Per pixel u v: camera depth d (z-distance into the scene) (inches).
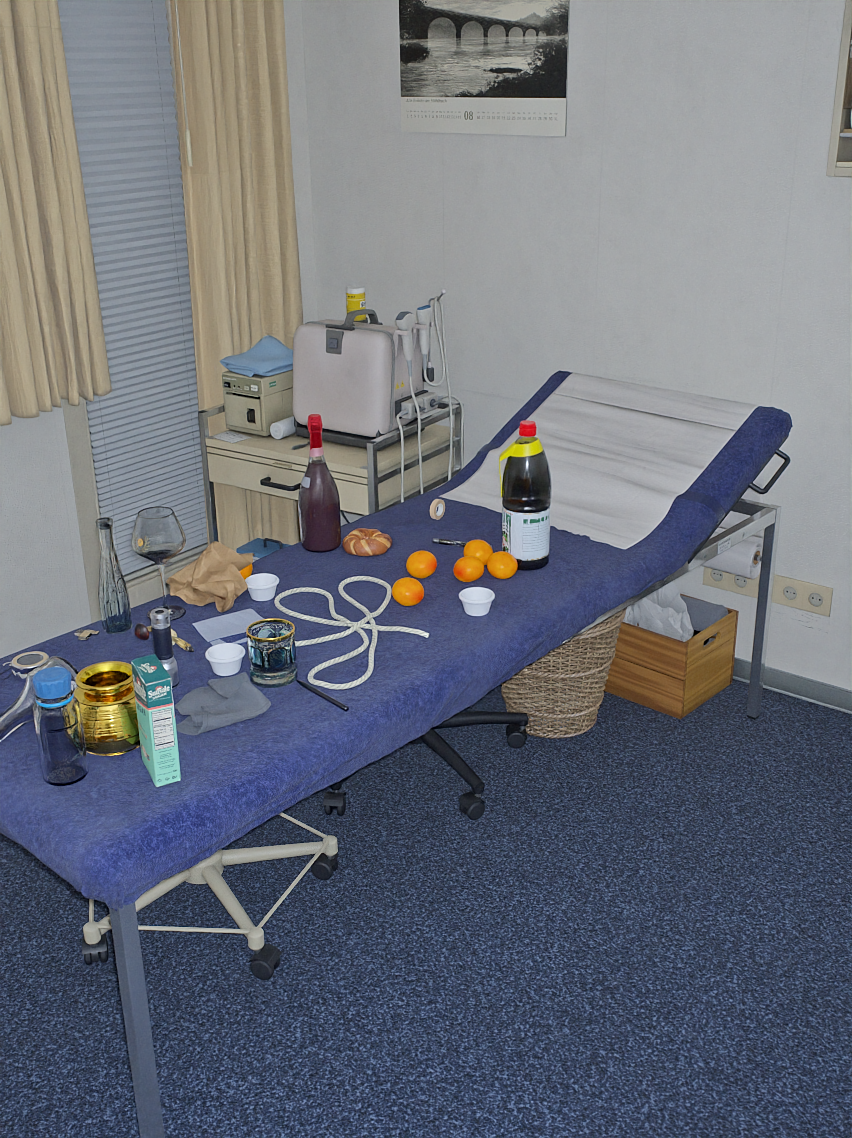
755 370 125.17
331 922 100.29
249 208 139.74
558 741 125.92
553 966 95.07
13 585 133.08
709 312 126.29
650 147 124.67
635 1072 85.18
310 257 157.10
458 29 133.74
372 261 151.95
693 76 119.66
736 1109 82.13
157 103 137.78
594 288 133.75
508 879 105.10
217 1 130.15
